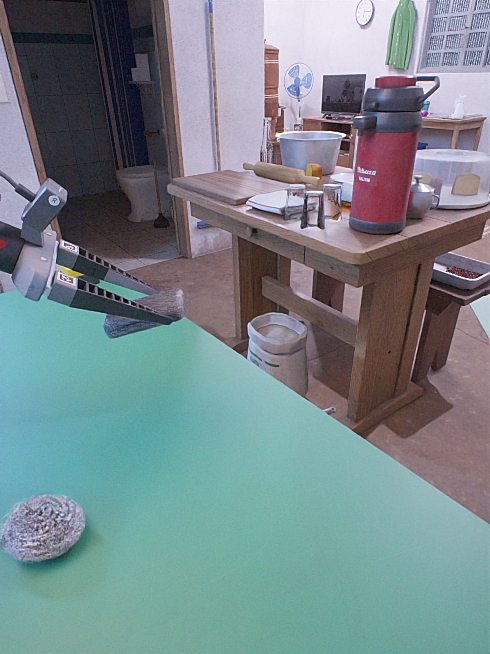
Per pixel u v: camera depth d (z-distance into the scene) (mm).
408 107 936
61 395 679
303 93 5792
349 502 500
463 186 1359
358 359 1407
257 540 462
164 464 554
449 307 1709
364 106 983
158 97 3837
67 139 4495
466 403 1699
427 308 1629
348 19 5171
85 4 4130
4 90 2075
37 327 866
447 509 490
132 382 704
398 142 969
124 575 432
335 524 476
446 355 1883
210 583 424
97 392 684
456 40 4342
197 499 508
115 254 3199
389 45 4797
